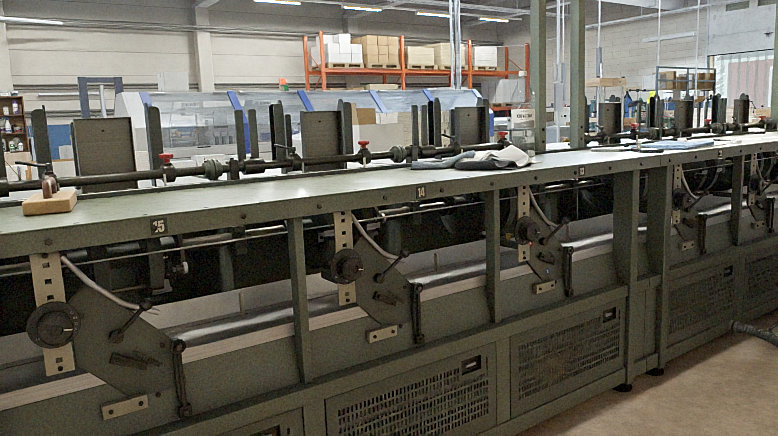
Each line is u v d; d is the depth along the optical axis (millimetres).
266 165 1768
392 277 1616
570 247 1996
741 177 2635
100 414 1217
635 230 2136
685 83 13330
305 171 1909
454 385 1849
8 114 8760
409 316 1665
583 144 2572
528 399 1917
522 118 2184
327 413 1476
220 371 1362
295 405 1415
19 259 1606
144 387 1266
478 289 1821
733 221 2685
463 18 21104
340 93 8521
